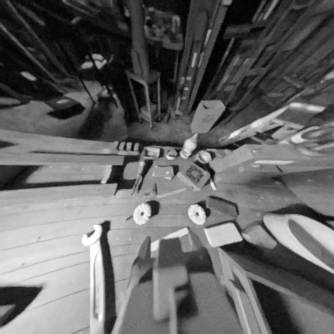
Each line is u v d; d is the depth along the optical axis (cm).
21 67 181.8
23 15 204.5
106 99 217.4
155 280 7.4
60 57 236.4
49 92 190.8
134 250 28.5
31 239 29.5
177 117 211.9
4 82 185.8
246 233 31.7
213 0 121.3
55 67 243.8
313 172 36.2
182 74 159.9
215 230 31.1
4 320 24.7
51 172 38.5
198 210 32.6
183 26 237.2
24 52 187.9
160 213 33.4
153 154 46.9
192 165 38.3
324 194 38.0
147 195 35.9
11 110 166.6
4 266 27.8
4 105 169.7
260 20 208.0
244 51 229.2
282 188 43.3
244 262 26.4
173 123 199.3
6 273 27.3
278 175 40.8
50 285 26.2
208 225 33.1
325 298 25.9
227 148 172.6
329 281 31.6
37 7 140.5
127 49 264.1
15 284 26.6
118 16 127.5
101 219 31.5
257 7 223.6
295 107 101.0
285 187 43.7
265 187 42.9
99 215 32.0
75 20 134.2
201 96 269.6
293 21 215.7
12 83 186.6
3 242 29.5
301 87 201.5
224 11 121.1
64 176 37.9
